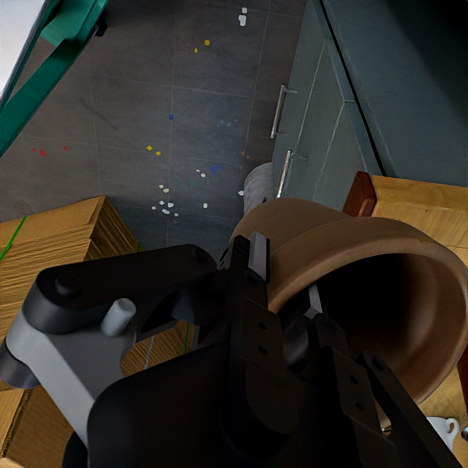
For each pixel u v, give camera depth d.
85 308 0.087
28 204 1.525
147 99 1.251
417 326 0.222
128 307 0.095
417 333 0.223
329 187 0.598
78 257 1.290
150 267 0.111
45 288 0.085
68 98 1.256
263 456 0.082
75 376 0.083
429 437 0.124
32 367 0.089
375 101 0.542
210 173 1.416
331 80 0.660
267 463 0.083
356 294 0.253
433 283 0.206
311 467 0.090
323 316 0.147
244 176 1.420
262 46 1.144
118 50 1.161
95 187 1.467
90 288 0.093
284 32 1.119
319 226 0.176
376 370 0.138
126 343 0.097
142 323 0.116
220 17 1.099
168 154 1.372
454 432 0.635
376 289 0.241
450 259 0.173
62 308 0.084
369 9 0.840
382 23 0.786
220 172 1.412
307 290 0.159
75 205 1.499
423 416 0.132
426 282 0.208
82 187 1.468
